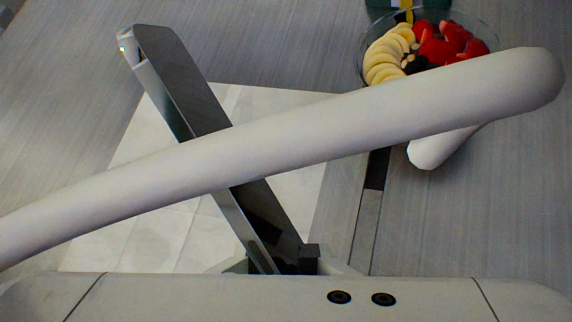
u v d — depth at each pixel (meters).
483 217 0.406
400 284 0.183
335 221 0.426
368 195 0.435
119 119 0.530
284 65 0.531
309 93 0.504
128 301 0.169
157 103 0.196
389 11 0.547
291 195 0.446
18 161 0.523
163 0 0.624
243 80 0.529
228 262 0.215
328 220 0.427
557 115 0.444
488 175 0.424
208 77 0.540
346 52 0.526
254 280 0.184
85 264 0.444
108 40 0.601
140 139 0.510
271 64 0.535
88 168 0.502
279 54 0.541
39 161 0.518
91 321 0.159
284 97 0.507
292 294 0.175
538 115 0.447
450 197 0.420
